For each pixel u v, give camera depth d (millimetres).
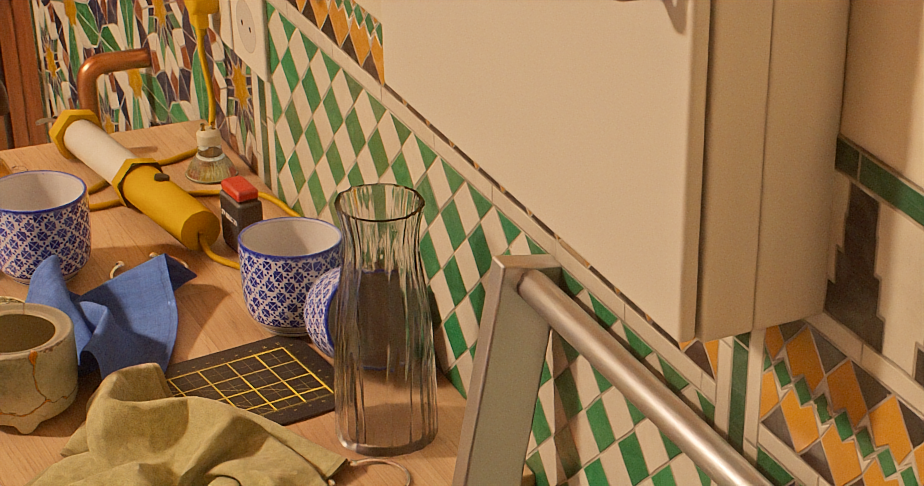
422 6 1396
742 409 1350
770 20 1120
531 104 1287
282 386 1750
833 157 1187
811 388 1269
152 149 2133
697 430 1349
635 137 1180
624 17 1159
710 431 1348
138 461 1623
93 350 1699
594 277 1492
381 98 1764
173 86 2275
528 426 1589
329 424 1710
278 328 1809
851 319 1213
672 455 1451
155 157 2118
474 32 1335
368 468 1658
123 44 2404
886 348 1188
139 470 1560
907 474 1199
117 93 2476
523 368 1561
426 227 1745
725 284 1188
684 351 1400
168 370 1761
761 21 1117
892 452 1208
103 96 2533
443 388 1769
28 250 1838
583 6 1198
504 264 1512
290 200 2029
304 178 1979
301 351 1801
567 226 1283
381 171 1804
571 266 1521
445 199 1696
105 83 2511
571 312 1473
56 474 1612
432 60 1403
